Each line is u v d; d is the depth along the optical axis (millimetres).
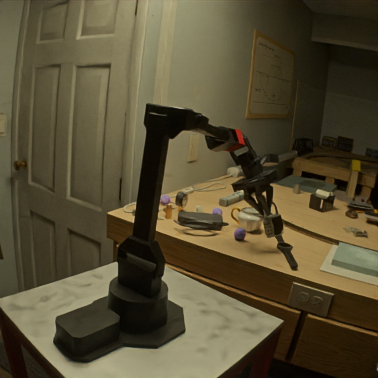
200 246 1050
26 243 2007
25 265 2064
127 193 1482
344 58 3463
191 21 1376
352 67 3436
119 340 684
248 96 1968
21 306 749
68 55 1570
